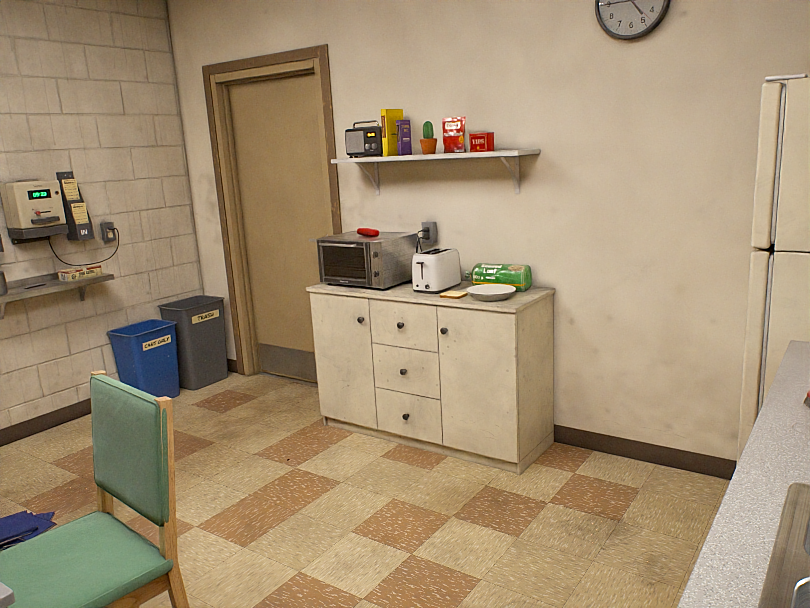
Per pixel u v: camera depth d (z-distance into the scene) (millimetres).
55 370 3996
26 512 2886
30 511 3052
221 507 2993
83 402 4156
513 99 3162
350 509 2915
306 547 2653
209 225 4638
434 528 2735
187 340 4413
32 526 2767
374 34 3524
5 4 3594
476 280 3302
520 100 3143
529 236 3271
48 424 3987
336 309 3534
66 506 3078
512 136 3206
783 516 1084
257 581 2459
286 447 3566
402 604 2291
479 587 2357
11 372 3792
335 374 3647
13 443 3818
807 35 2455
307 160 4099
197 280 4787
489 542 2618
